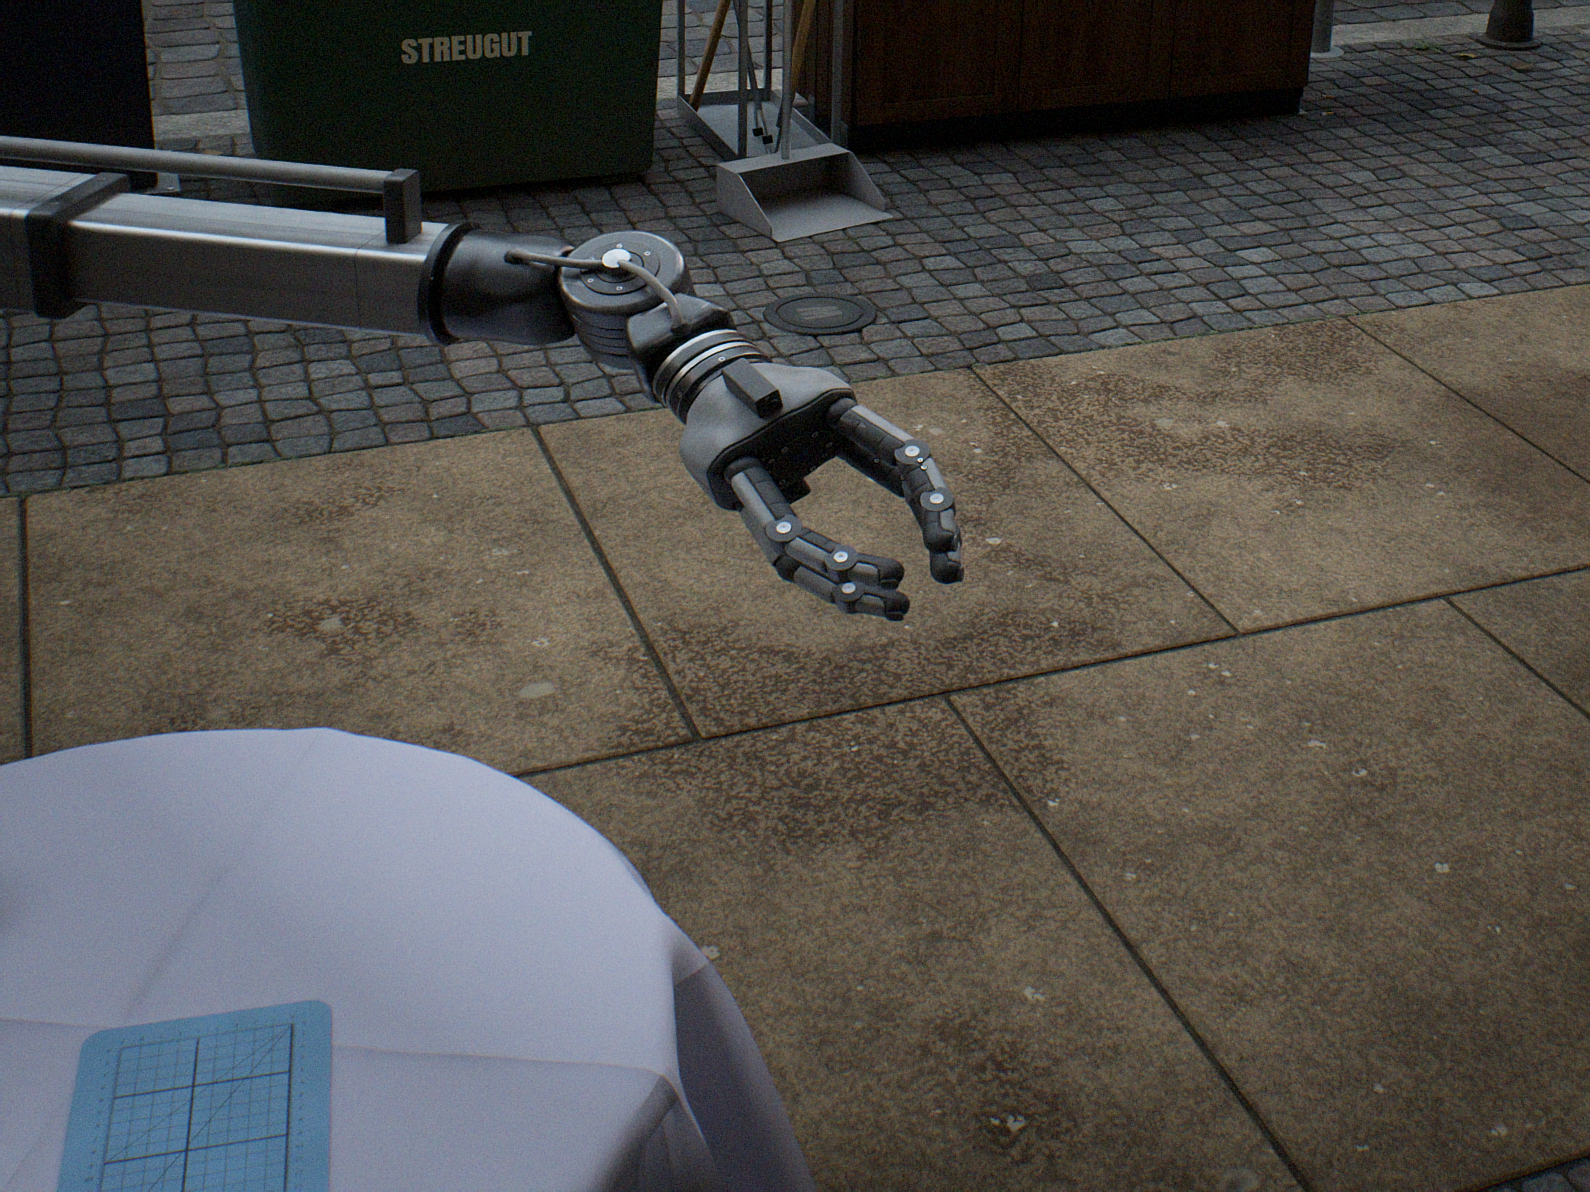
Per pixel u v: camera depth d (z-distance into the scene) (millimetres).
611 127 4570
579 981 1322
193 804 1484
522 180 4540
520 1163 1182
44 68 4328
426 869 1425
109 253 1243
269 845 1444
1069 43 4946
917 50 4804
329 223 1255
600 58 4501
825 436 1140
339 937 1358
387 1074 1247
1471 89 5548
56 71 4339
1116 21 4974
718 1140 1442
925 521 1076
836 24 4690
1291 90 5288
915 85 4831
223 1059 1250
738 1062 1432
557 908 1387
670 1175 1251
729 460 1105
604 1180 1182
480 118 4452
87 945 1343
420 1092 1234
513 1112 1218
